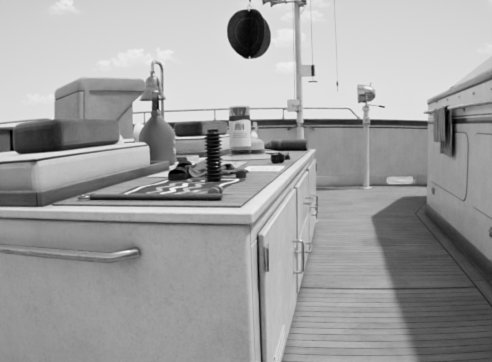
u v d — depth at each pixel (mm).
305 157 2306
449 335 1444
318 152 5343
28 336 997
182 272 881
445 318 1590
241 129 1300
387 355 1348
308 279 2126
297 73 4939
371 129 5346
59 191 992
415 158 5410
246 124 1305
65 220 909
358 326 1584
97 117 3496
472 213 2283
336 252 2584
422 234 2940
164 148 1870
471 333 1437
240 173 1341
